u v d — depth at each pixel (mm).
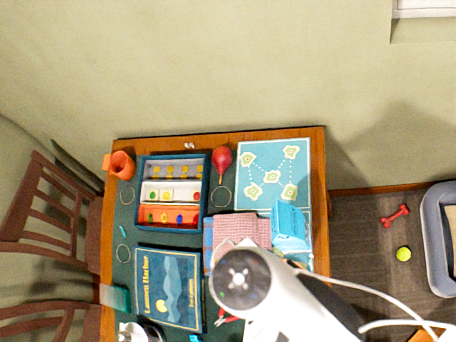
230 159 1116
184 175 1123
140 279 899
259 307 305
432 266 1511
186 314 851
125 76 945
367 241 1727
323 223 1042
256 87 1045
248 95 1076
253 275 322
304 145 1175
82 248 1488
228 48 897
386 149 1439
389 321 363
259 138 1199
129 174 1113
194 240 1018
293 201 1078
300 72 1001
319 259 986
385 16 841
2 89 893
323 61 968
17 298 1023
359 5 808
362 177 1674
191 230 983
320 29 866
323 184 1106
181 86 1013
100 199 1391
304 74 1010
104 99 1029
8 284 999
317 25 854
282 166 1140
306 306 327
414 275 1622
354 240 1732
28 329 863
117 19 755
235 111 1145
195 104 1097
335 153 1442
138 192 1049
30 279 1073
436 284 1463
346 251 1705
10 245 850
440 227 1595
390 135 1342
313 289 353
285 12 811
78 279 1354
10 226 863
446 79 1066
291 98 1104
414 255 1675
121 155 1139
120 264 958
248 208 1070
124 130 1206
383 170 1619
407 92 1113
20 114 1044
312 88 1067
